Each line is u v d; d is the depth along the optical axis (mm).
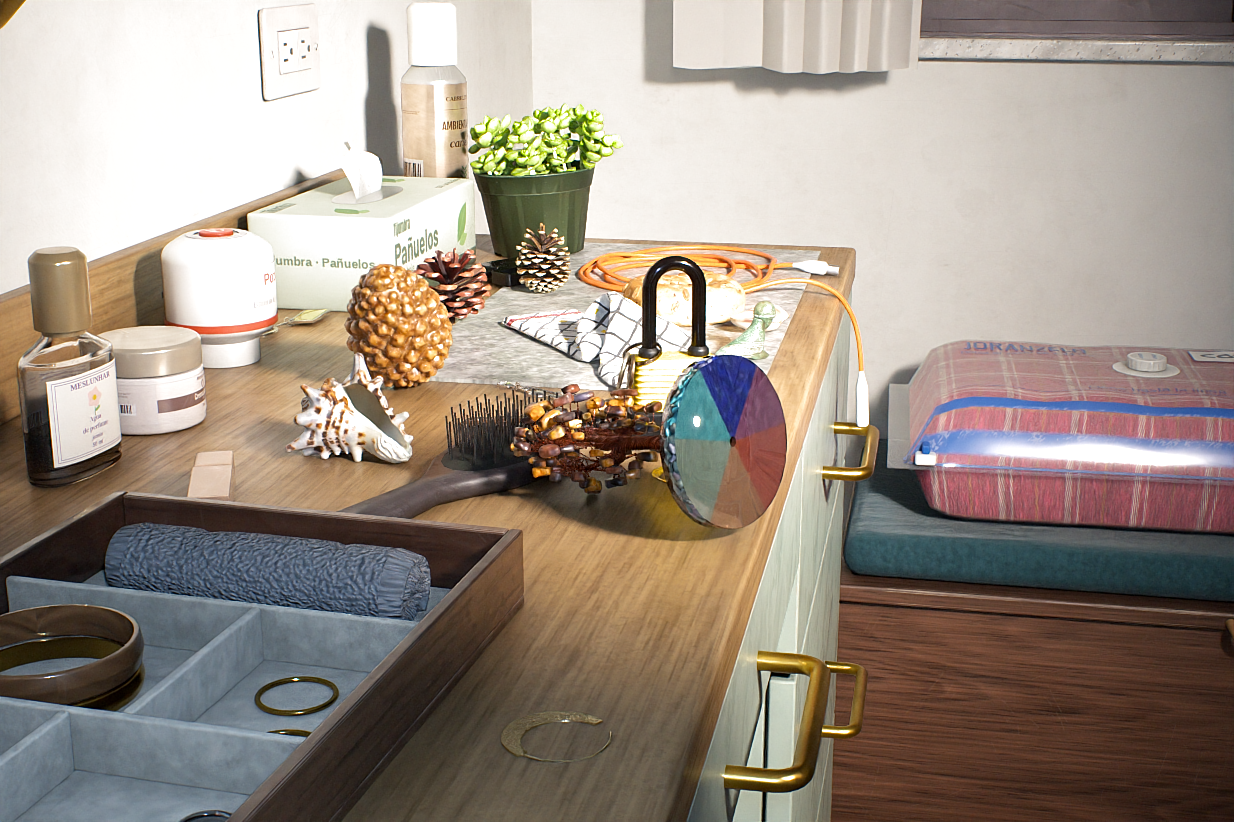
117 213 1102
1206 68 2007
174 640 635
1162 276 2083
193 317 1055
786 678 1088
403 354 996
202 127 1221
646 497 829
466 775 554
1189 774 1755
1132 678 1739
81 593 641
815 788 1366
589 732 584
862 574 1779
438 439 924
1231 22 2016
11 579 648
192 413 941
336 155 1491
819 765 1406
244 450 904
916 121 2091
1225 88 2009
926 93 2079
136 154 1123
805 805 1250
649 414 888
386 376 1012
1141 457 1712
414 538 694
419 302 987
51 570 679
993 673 1767
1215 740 1739
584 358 1076
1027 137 2070
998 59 2052
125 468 873
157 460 886
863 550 1762
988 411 1736
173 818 514
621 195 2191
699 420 748
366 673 616
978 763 1798
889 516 1815
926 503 1857
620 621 679
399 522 694
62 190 1032
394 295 973
